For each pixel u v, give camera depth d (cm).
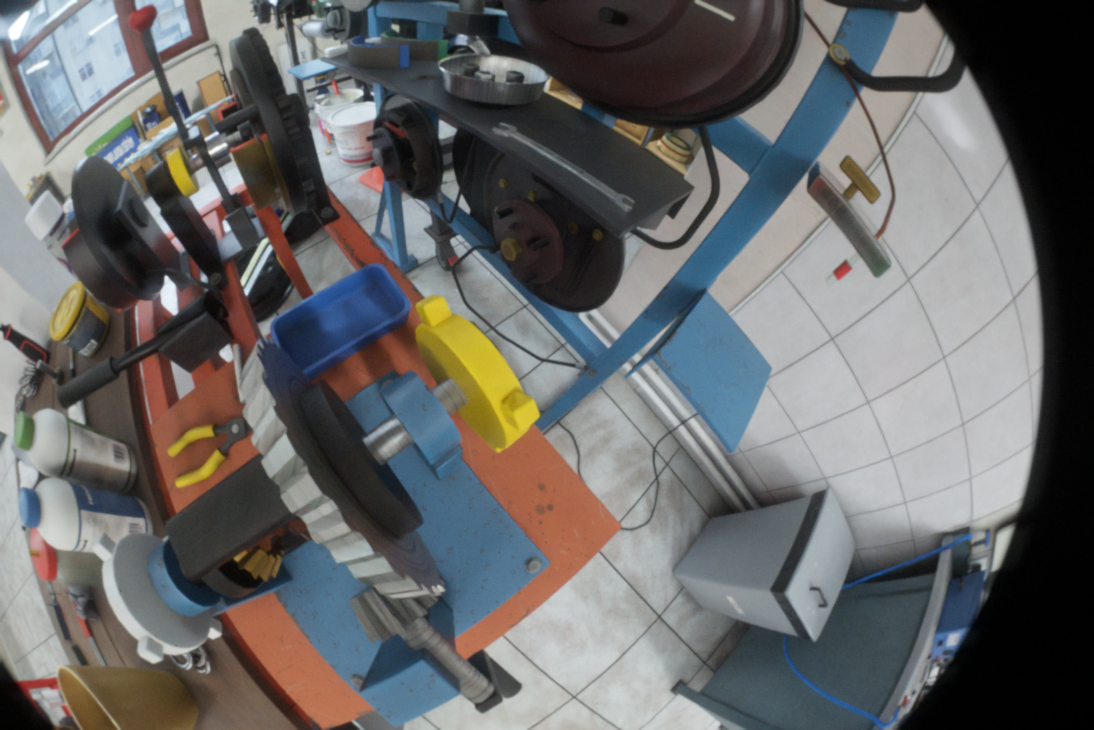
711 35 10.2
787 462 64.2
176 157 22.8
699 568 72.3
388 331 34.9
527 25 19.3
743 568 55.5
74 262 16.2
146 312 34.2
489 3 61.0
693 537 88.8
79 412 23.2
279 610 21.6
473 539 26.7
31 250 20.1
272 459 9.4
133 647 12.6
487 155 54.9
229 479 11.1
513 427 15.6
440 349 17.5
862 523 39.5
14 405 19.2
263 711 14.7
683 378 26.5
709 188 53.3
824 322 43.1
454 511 27.7
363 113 139.1
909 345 23.9
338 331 35.2
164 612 9.5
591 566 84.5
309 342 34.2
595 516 29.0
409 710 9.2
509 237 45.3
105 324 30.4
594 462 99.9
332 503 9.4
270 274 103.8
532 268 48.3
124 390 28.3
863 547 38.1
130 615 6.7
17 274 15.9
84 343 26.2
